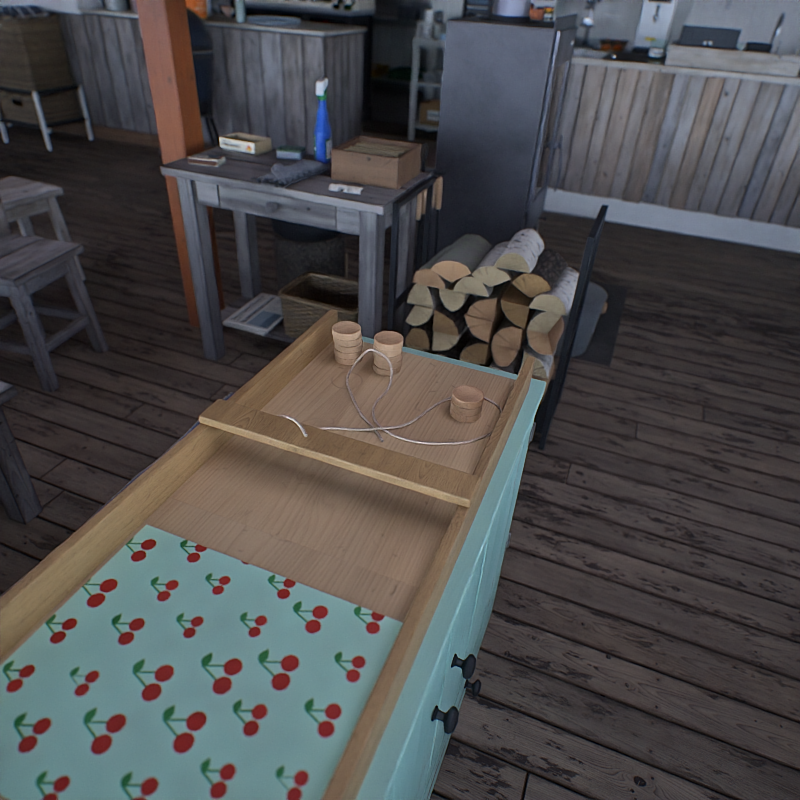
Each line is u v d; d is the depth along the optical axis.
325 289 2.510
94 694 0.593
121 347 2.594
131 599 0.682
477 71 2.452
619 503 1.966
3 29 4.655
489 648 1.518
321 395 1.028
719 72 3.560
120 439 2.102
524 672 1.471
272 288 3.141
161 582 0.703
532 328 1.994
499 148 2.574
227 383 2.413
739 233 4.049
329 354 1.139
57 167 4.708
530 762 1.301
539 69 2.366
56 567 0.658
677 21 5.268
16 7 4.649
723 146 3.762
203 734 0.567
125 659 0.624
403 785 0.698
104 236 3.606
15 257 2.183
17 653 0.623
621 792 1.262
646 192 4.060
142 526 0.772
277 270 2.855
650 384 2.567
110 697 0.591
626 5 5.343
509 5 2.436
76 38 5.074
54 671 0.610
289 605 0.686
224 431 0.902
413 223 2.250
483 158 2.620
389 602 0.698
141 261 3.339
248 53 4.588
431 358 1.173
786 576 1.754
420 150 2.127
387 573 0.731
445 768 1.283
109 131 5.414
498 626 1.571
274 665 0.627
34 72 4.824
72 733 0.562
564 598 1.654
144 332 2.707
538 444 2.196
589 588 1.684
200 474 0.855
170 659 0.626
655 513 1.937
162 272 3.236
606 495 2.000
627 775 1.290
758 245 4.044
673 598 1.671
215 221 3.914
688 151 3.846
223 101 4.870
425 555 0.757
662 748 1.340
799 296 3.401
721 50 3.531
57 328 2.698
